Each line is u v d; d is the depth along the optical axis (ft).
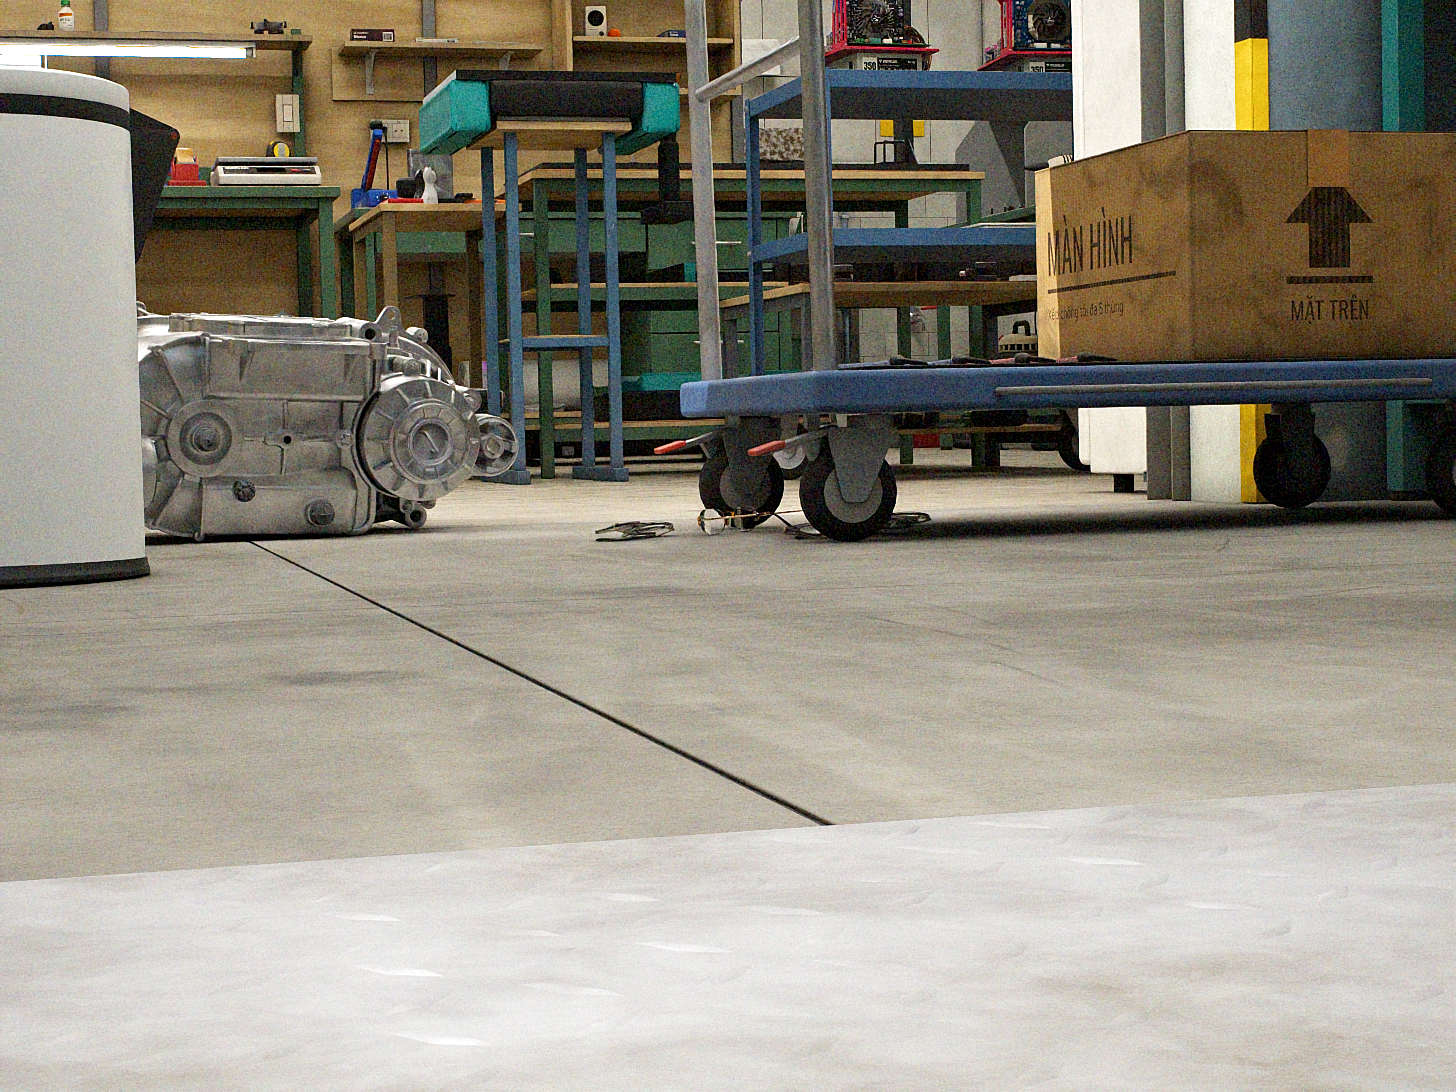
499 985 1.722
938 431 18.270
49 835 2.529
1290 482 10.095
